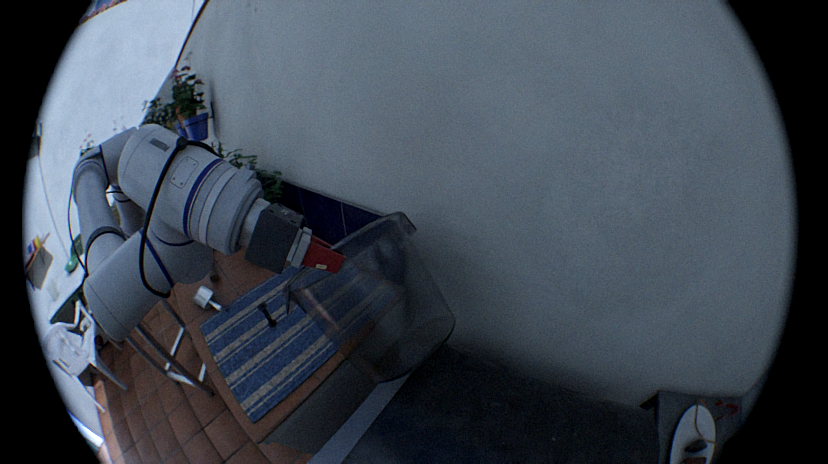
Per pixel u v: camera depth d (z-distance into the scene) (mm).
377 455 228
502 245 415
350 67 409
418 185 458
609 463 143
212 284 568
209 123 1060
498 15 238
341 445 325
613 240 291
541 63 246
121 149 286
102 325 86
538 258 385
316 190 656
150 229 187
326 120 511
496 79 293
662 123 177
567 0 173
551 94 261
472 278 489
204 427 653
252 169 226
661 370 278
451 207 440
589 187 286
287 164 688
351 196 581
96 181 179
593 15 165
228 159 1035
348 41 380
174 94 867
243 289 571
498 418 270
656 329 275
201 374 837
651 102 176
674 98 147
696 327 204
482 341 564
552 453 198
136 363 733
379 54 366
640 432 168
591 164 271
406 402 298
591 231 310
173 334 1096
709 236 166
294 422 341
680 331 235
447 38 295
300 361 417
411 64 348
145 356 609
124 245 150
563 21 195
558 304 397
